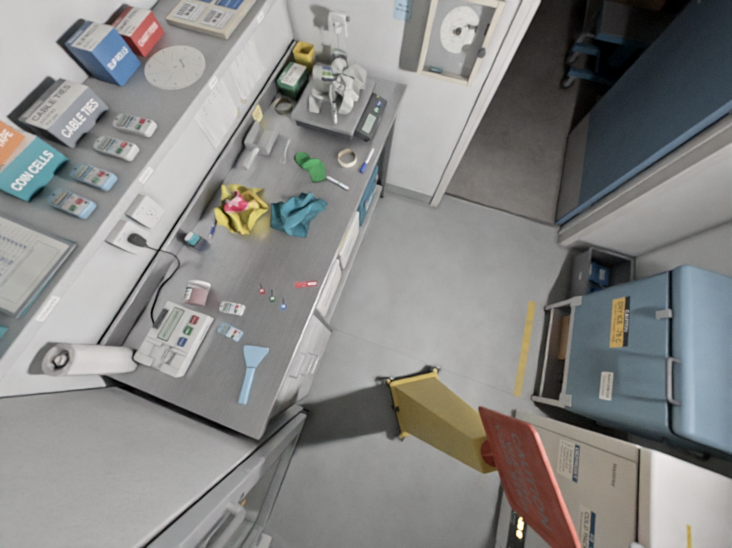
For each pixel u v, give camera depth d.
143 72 0.646
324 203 1.108
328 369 1.782
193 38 0.683
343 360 1.799
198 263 1.030
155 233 0.953
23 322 0.461
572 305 1.621
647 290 1.199
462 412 0.945
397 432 1.594
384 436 1.660
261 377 0.903
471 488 1.576
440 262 2.017
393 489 1.575
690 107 1.289
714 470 1.173
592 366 1.343
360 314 1.895
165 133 0.589
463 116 1.400
